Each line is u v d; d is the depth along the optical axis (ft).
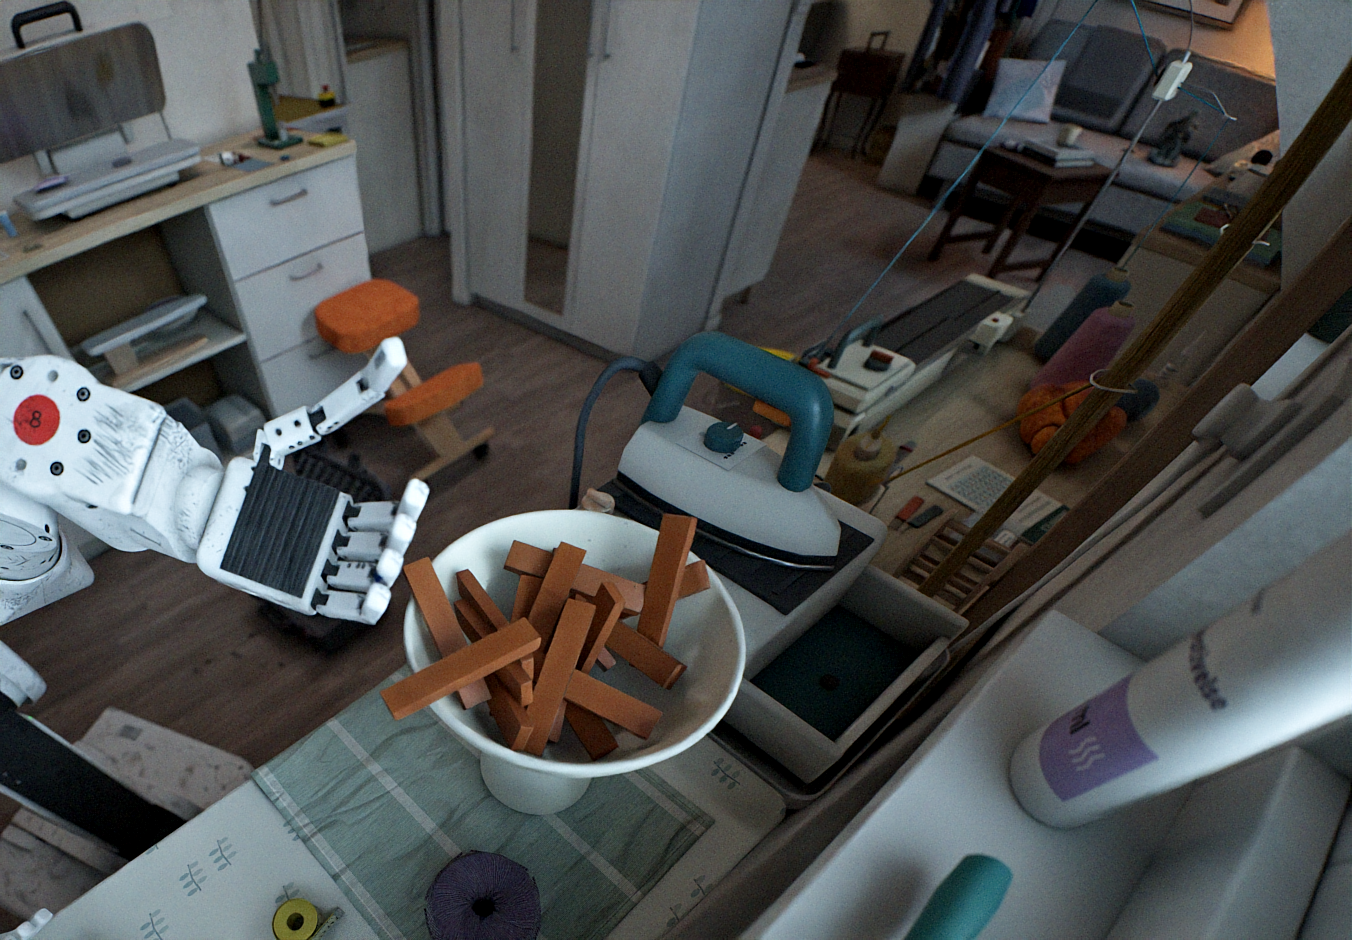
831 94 11.889
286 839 1.628
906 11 10.492
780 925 0.834
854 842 0.884
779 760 1.646
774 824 1.525
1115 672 0.993
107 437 0.920
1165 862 0.786
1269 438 0.900
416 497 0.893
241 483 1.056
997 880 0.727
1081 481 2.829
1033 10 8.441
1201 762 0.650
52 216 5.236
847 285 9.063
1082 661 1.011
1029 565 1.788
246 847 1.626
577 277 7.715
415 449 7.565
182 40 5.330
